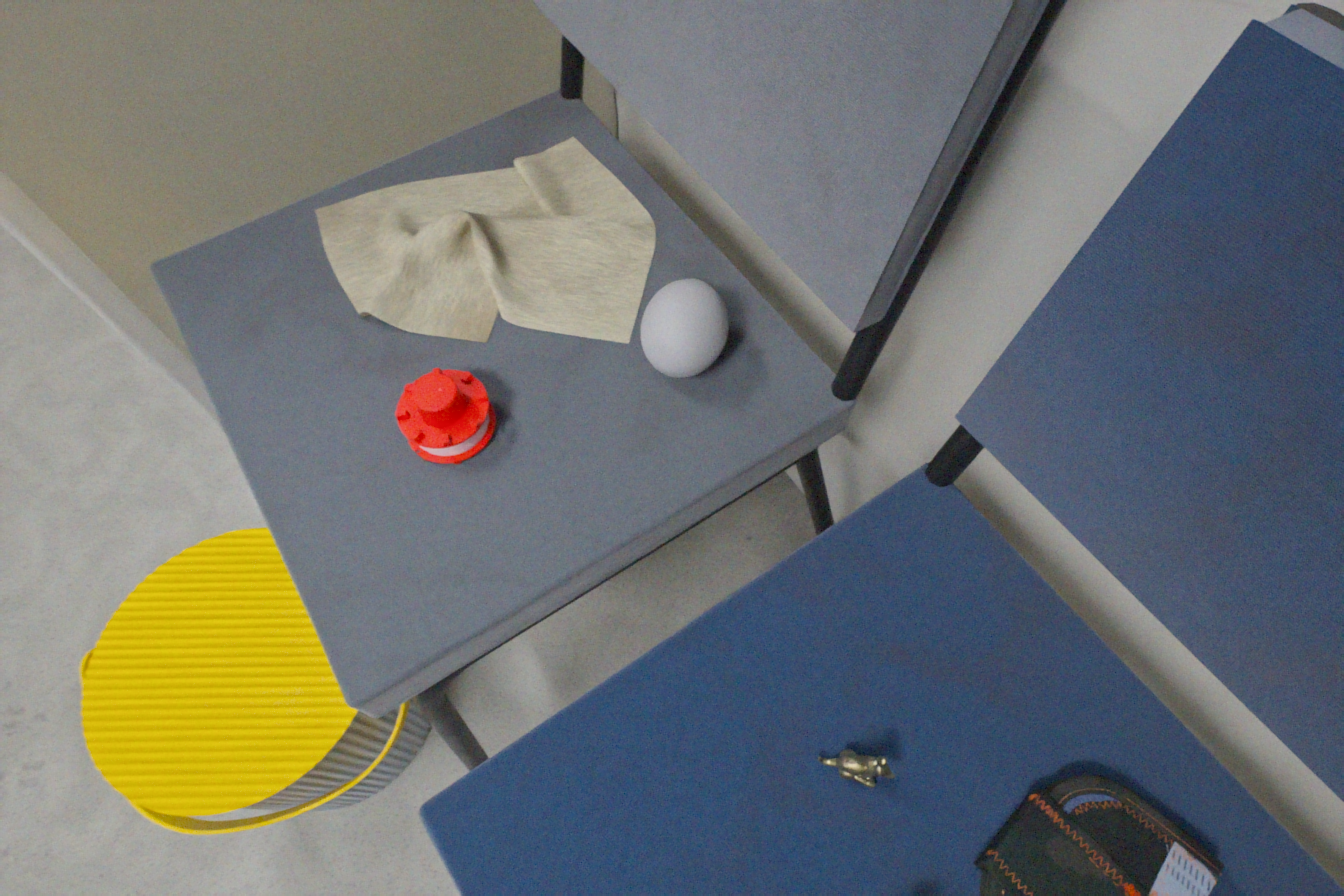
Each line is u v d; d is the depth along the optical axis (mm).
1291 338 298
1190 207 309
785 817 448
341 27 681
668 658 492
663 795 454
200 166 701
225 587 742
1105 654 490
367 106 749
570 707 478
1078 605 661
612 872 435
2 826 872
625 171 696
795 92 446
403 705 741
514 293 624
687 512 550
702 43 495
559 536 531
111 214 688
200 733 678
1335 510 310
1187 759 461
